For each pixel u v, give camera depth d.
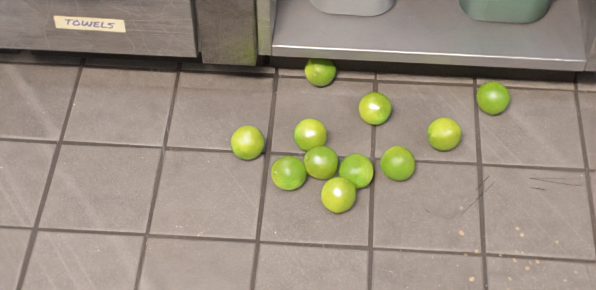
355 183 1.428
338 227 1.420
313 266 1.381
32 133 1.528
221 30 1.424
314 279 1.368
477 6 1.477
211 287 1.360
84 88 1.587
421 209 1.439
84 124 1.541
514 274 1.372
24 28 1.446
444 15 1.512
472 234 1.412
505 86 1.589
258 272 1.375
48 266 1.382
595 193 1.457
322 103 1.566
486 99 1.515
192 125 1.539
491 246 1.400
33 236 1.414
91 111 1.557
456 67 1.583
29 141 1.521
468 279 1.367
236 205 1.445
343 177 1.417
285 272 1.375
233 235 1.413
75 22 1.428
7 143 1.517
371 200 1.452
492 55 1.460
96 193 1.459
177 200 1.451
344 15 1.512
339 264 1.382
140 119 1.546
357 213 1.435
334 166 1.446
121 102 1.568
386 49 1.468
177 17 1.407
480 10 1.481
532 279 1.367
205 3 1.385
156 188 1.466
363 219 1.429
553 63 1.461
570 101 1.566
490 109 1.519
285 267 1.380
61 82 1.593
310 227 1.420
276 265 1.382
